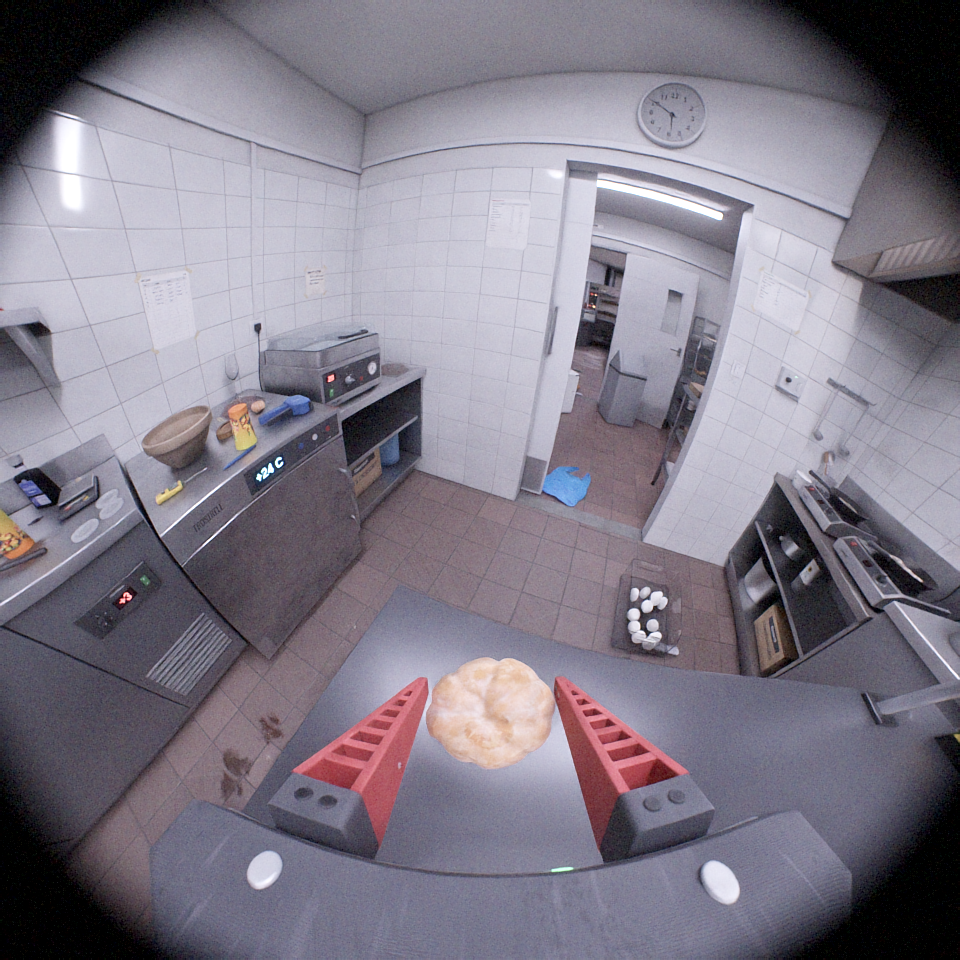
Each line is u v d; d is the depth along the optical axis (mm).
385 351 1751
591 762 59
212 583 605
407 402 1867
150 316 545
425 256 1320
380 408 1937
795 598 830
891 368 527
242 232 723
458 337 1543
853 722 169
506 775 229
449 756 246
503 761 89
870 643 351
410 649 360
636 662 351
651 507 2081
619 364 2874
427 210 1146
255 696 798
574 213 1032
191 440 608
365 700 291
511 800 201
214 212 561
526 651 372
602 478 2325
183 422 698
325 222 1094
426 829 166
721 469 1320
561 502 2041
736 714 246
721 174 543
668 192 1292
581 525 1872
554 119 652
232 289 843
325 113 632
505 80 570
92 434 468
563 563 1618
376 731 72
